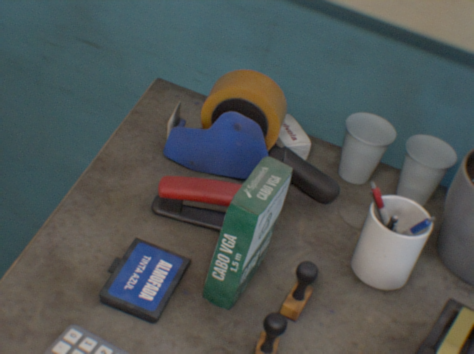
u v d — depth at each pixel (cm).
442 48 151.7
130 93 171.2
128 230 140.8
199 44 162.8
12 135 182.6
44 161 183.5
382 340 136.0
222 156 149.7
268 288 138.4
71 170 182.8
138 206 144.7
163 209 143.9
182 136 149.4
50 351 121.5
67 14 167.0
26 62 174.0
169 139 150.2
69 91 174.4
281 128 158.0
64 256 134.8
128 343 126.5
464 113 155.9
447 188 162.8
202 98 166.4
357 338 135.2
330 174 159.1
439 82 154.5
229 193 141.5
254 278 139.2
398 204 143.4
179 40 163.5
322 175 152.5
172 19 162.0
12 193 189.4
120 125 157.6
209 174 153.0
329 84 159.9
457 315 135.3
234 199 126.0
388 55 154.7
